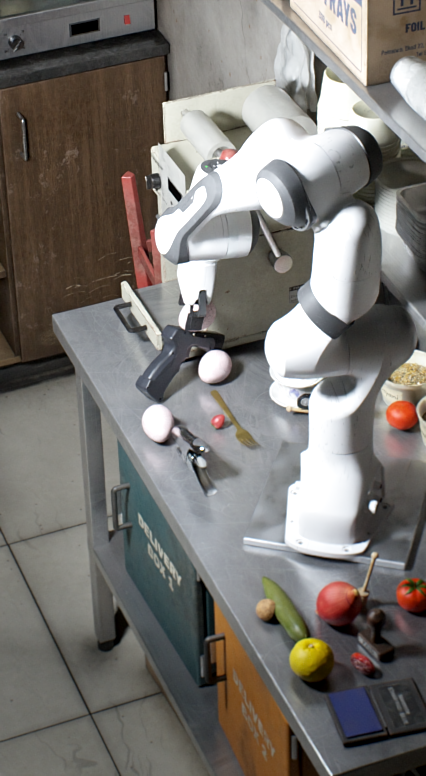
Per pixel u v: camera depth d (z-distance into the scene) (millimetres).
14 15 5011
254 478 3724
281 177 3246
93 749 4332
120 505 4283
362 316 3447
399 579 3475
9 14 5076
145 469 3759
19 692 4485
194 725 3970
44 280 5316
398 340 3440
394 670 3289
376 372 3454
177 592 4032
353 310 3353
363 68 3354
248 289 4012
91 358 4068
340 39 3429
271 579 3487
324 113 3706
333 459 3532
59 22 5067
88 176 5224
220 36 4773
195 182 3697
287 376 3445
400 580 3473
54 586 4779
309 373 3435
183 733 4363
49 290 5336
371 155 3308
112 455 5197
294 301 4067
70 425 5312
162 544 4055
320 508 3515
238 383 3978
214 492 3689
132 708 4431
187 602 3984
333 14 3438
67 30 5085
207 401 3931
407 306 3361
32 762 4307
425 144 3191
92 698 4462
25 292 5311
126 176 4565
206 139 3925
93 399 4256
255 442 3799
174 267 4212
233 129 4130
